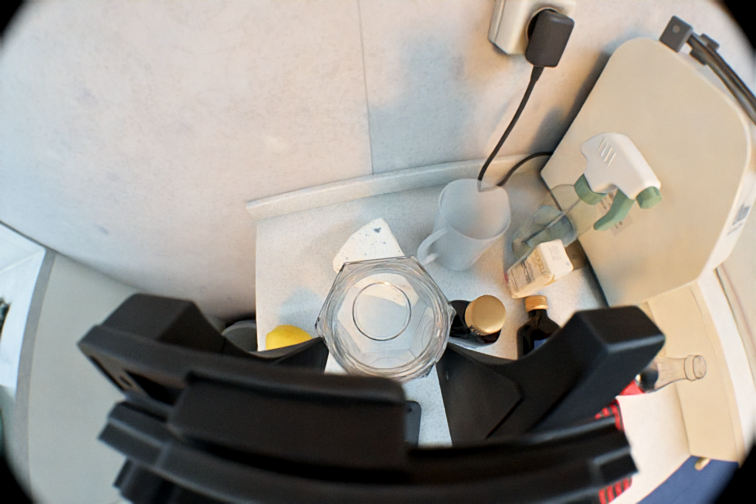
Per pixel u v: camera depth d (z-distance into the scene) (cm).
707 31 13.9
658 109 16.1
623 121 21.1
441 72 24.5
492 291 32.9
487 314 18.3
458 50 22.2
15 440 13.3
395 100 27.3
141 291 57.3
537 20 15.0
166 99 19.7
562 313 30.6
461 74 25.0
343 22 18.2
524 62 23.7
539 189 40.3
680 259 17.3
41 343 25.1
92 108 16.5
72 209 26.2
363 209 40.0
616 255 26.8
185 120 22.6
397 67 23.4
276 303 33.9
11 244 24.3
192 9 13.5
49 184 20.7
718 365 15.9
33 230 25.4
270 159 31.4
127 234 35.9
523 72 25.0
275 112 25.4
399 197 40.7
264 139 28.3
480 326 18.0
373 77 24.1
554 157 35.5
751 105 7.2
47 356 25.6
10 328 22.0
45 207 23.2
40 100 12.4
